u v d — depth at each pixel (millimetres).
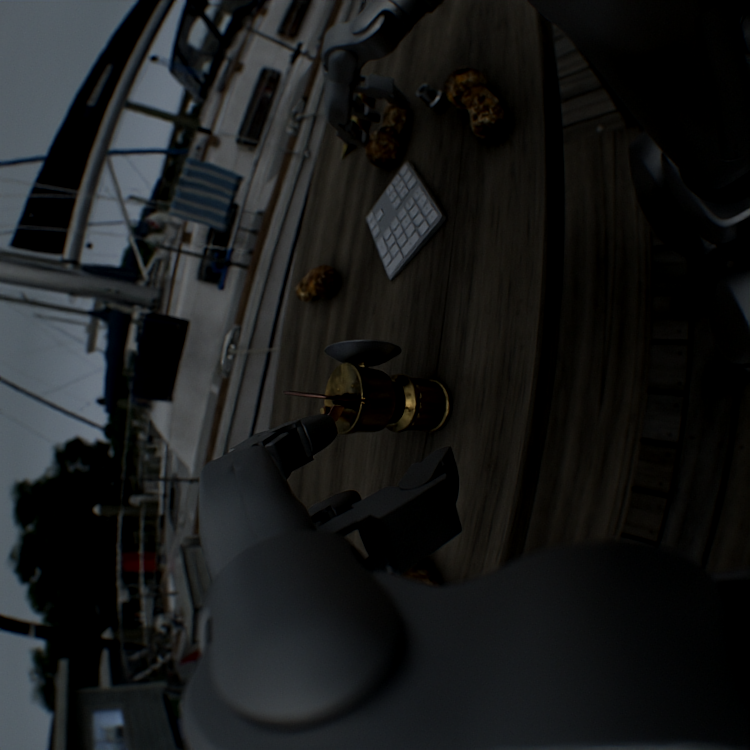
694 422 784
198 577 1608
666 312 880
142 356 1933
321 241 705
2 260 2275
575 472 829
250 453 145
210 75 3469
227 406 2253
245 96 2432
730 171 160
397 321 478
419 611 58
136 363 1923
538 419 318
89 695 4177
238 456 143
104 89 2565
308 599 57
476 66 412
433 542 131
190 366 2566
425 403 363
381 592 61
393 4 293
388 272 496
